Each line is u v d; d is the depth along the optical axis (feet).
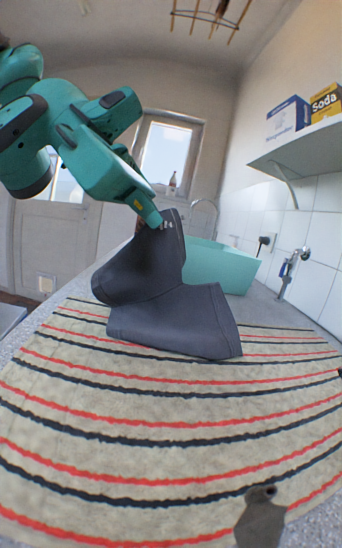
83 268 5.423
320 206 1.369
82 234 5.115
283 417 0.417
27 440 0.212
